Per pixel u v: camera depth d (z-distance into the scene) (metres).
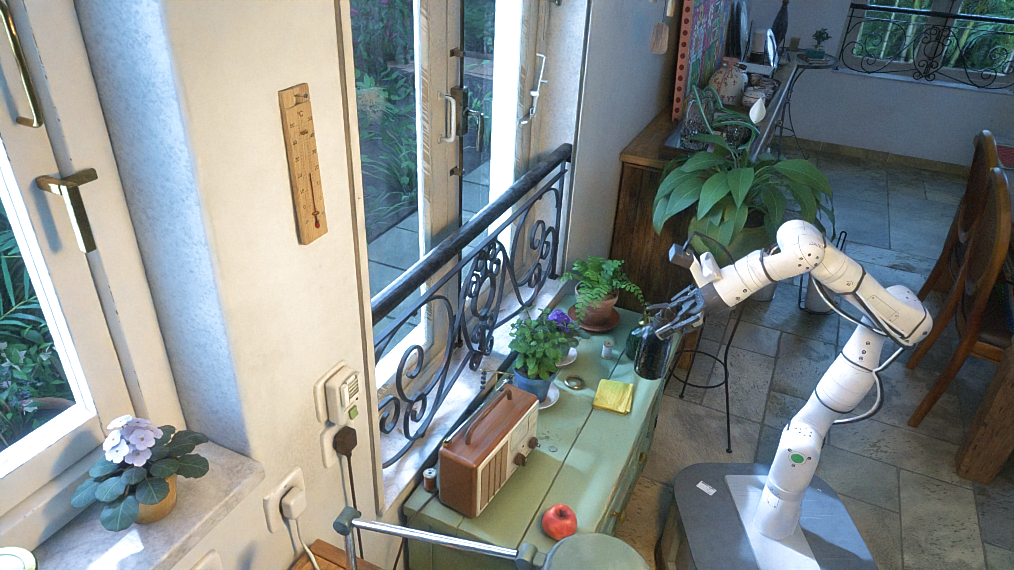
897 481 2.381
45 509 0.856
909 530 2.201
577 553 0.794
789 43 5.085
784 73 3.701
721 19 3.304
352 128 1.013
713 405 2.690
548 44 1.969
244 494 0.971
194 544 0.901
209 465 0.987
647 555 2.082
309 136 0.916
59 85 0.739
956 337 3.166
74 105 0.759
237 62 0.787
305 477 1.143
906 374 2.910
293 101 0.873
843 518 1.853
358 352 1.196
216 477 0.968
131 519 0.820
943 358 3.019
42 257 0.795
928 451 2.515
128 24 0.713
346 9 0.933
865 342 1.483
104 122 0.797
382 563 1.521
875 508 2.274
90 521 0.896
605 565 0.782
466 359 1.780
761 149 2.977
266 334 0.957
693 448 2.482
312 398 1.102
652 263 2.717
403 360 1.441
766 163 2.208
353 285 1.127
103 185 0.816
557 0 1.866
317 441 1.148
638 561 0.789
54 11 0.715
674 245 1.362
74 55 0.745
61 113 0.749
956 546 2.154
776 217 1.882
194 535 0.896
